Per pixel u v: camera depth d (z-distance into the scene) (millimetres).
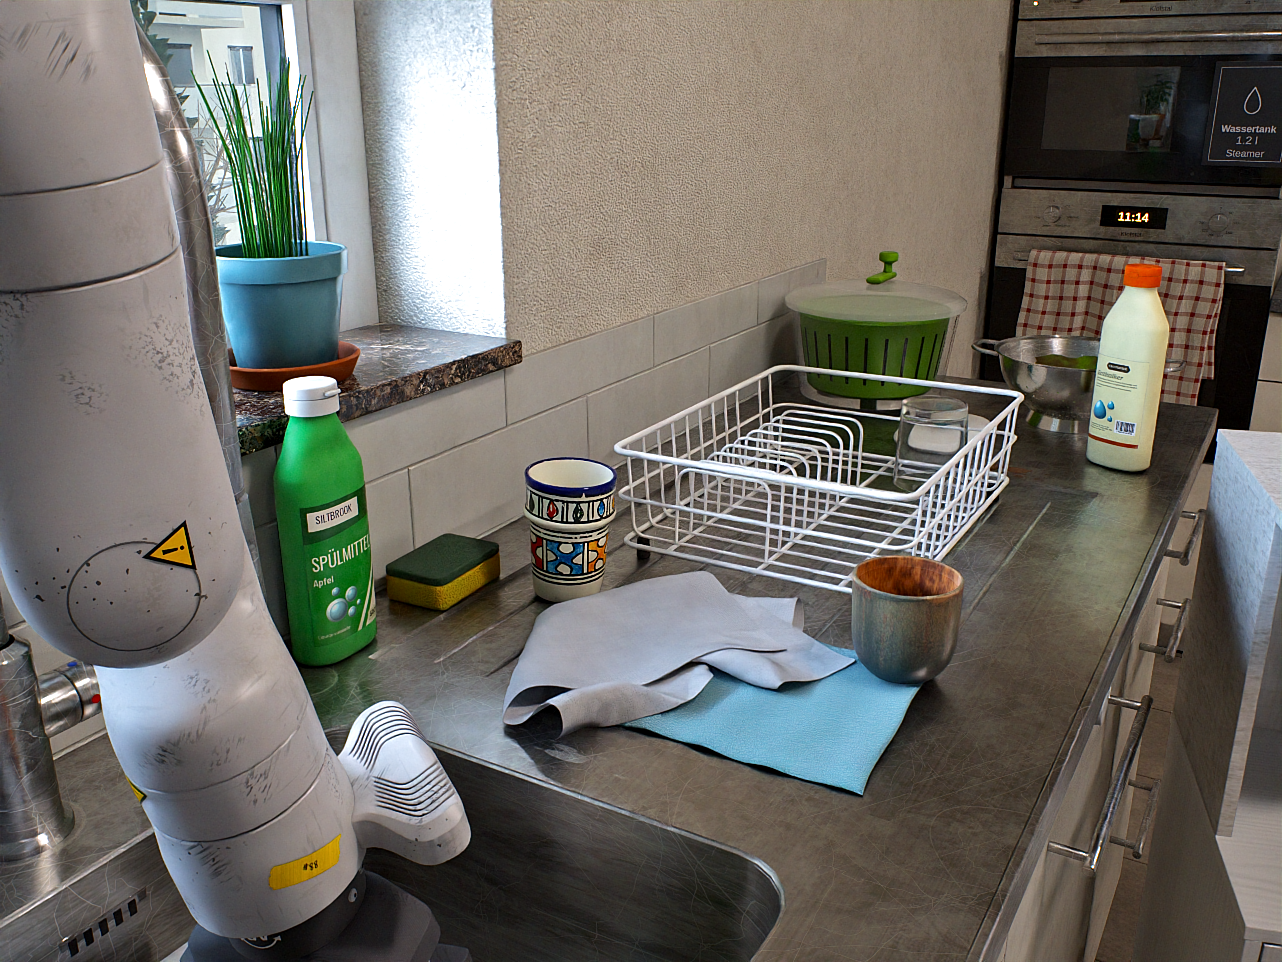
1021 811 736
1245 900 1111
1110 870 1718
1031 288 2681
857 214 1984
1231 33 2347
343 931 478
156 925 729
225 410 508
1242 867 1158
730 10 1473
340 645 920
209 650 420
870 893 662
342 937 476
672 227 1435
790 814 734
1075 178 2724
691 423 1550
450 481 1122
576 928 781
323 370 973
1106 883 1692
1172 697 2679
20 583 341
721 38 1465
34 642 767
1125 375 1345
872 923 638
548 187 1196
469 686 902
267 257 980
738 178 1570
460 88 1117
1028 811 736
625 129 1305
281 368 957
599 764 788
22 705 676
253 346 965
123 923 707
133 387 337
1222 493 1291
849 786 768
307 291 954
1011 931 918
